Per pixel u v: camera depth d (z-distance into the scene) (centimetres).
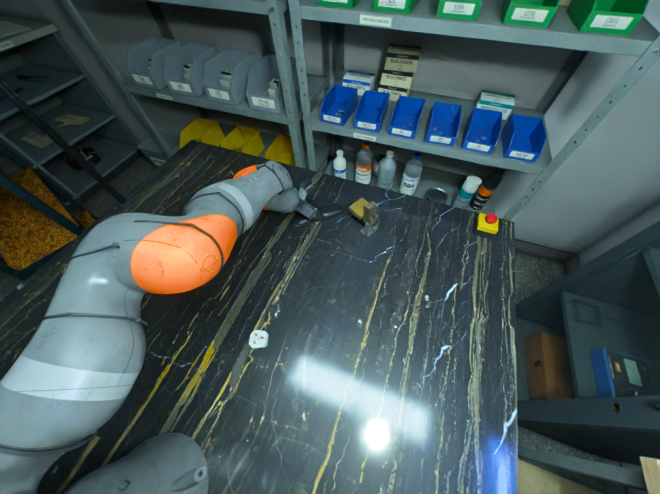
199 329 77.3
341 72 122.6
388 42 107.3
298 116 107.3
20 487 32.0
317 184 112.8
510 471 58.9
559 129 111.8
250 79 105.2
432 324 77.9
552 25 63.2
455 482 57.8
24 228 122.1
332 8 71.7
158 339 75.7
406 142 96.3
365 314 79.7
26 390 29.2
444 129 99.9
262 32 120.7
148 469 48.7
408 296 83.0
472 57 102.0
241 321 78.6
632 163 112.9
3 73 180.7
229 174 116.7
